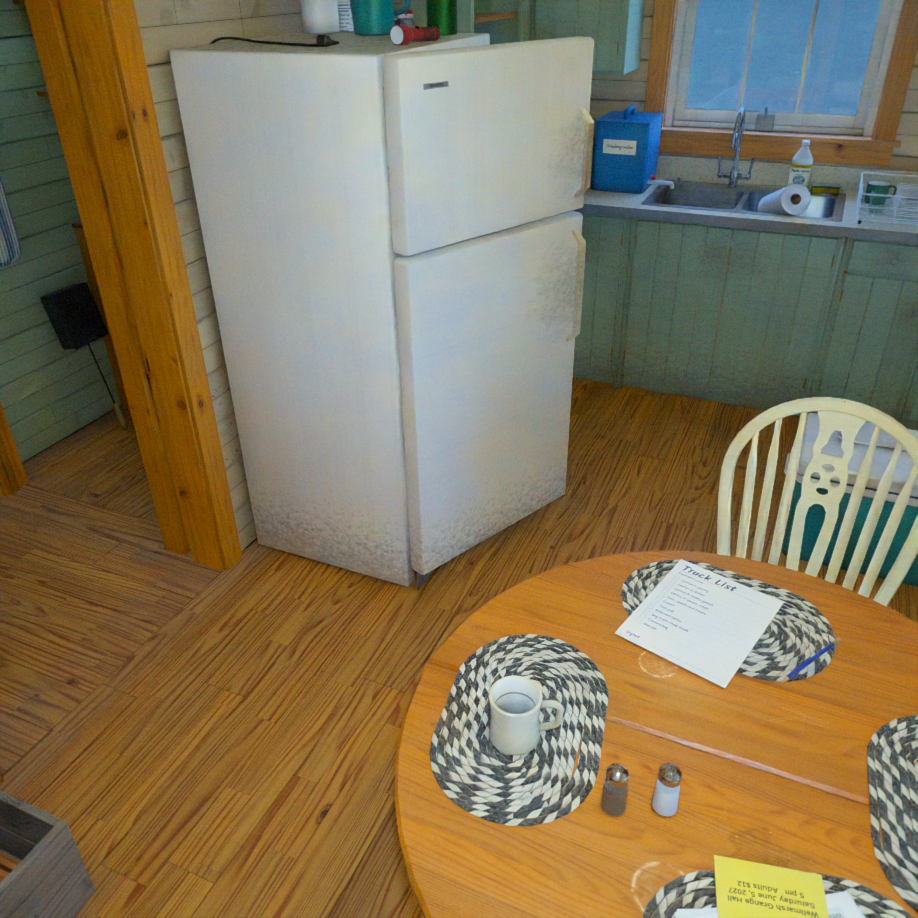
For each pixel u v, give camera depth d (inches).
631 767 50.07
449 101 79.15
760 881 43.12
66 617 105.45
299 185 84.69
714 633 59.54
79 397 146.97
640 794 48.44
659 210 136.62
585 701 54.30
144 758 86.40
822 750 50.96
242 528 115.44
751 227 131.93
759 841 45.78
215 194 89.67
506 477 108.72
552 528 120.44
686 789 48.69
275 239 89.26
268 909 72.38
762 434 143.33
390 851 76.90
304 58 77.71
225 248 92.73
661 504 125.31
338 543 109.01
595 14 137.77
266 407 102.27
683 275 142.49
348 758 85.97
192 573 112.71
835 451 107.83
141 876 75.22
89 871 75.72
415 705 54.50
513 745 50.16
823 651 57.57
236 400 103.87
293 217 86.91
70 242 138.70
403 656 98.51
